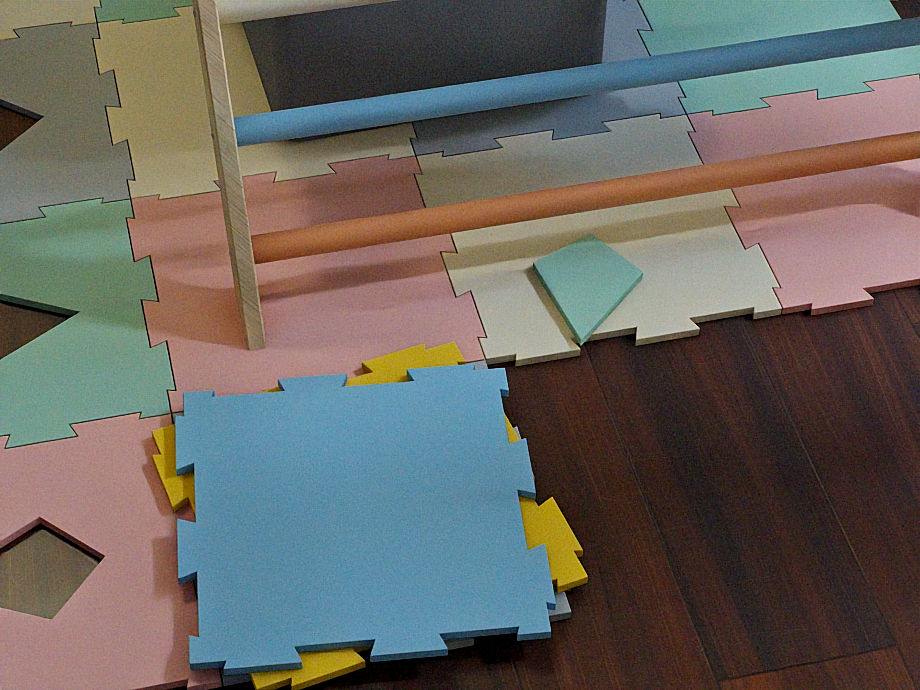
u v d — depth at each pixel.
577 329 1.873
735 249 1.966
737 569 1.705
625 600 1.681
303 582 1.652
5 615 1.650
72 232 1.970
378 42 1.998
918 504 1.757
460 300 1.911
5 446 1.778
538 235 1.976
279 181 2.027
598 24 2.063
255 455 1.747
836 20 2.224
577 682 1.623
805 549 1.721
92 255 1.947
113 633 1.638
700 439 1.806
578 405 1.833
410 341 1.873
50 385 1.828
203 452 1.749
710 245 1.969
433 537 1.687
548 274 1.924
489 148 2.066
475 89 1.860
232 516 1.700
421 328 1.885
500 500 1.716
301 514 1.702
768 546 1.723
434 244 1.965
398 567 1.664
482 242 1.968
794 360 1.876
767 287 1.929
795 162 1.947
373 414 1.782
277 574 1.658
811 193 2.024
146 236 1.967
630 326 1.890
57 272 1.930
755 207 2.009
